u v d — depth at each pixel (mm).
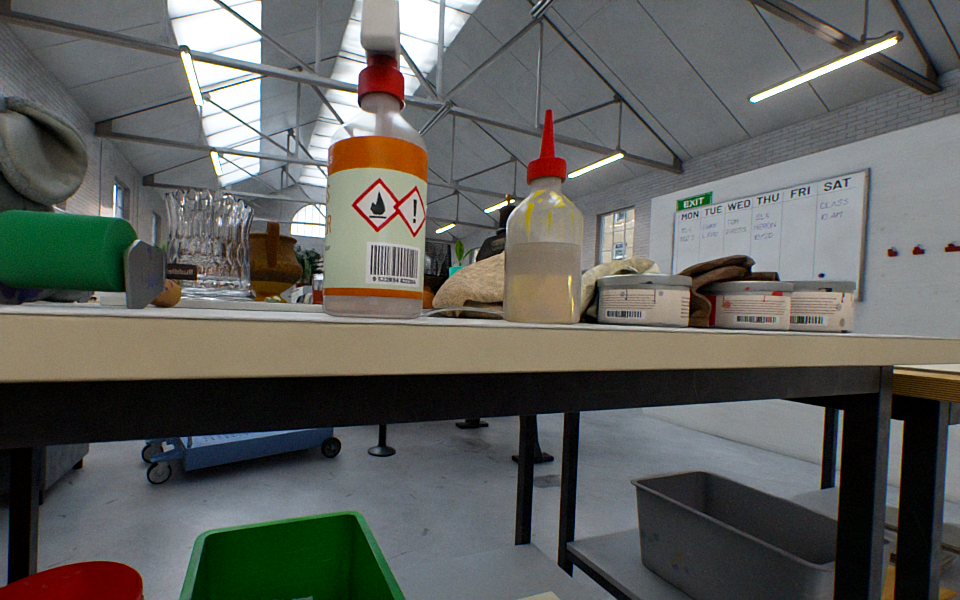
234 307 449
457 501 1919
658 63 7847
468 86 10834
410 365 203
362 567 690
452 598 844
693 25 6986
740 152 8454
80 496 1826
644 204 10534
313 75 6564
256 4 7450
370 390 248
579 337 240
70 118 7586
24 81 6099
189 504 1792
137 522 1629
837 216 2583
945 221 2182
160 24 6886
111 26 6479
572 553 1088
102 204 9250
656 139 9405
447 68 10633
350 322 192
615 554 1059
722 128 8379
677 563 926
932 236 2223
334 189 262
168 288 365
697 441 3050
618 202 11303
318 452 2505
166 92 8784
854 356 347
